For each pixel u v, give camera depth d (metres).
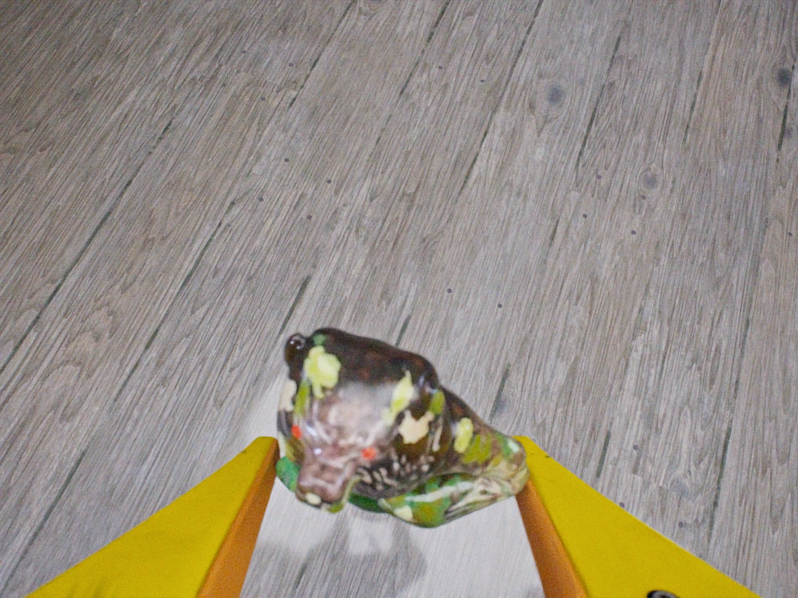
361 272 0.406
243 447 0.358
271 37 0.476
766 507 0.366
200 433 0.360
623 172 0.451
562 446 0.371
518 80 0.477
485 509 0.354
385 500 0.095
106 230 0.405
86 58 0.457
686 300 0.414
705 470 0.371
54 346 0.373
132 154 0.428
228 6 0.485
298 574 0.335
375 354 0.077
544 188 0.441
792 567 0.354
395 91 0.465
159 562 0.080
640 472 0.368
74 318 0.381
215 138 0.438
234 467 0.108
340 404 0.072
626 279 0.417
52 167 0.420
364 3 0.496
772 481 0.372
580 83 0.480
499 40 0.491
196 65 0.461
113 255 0.398
